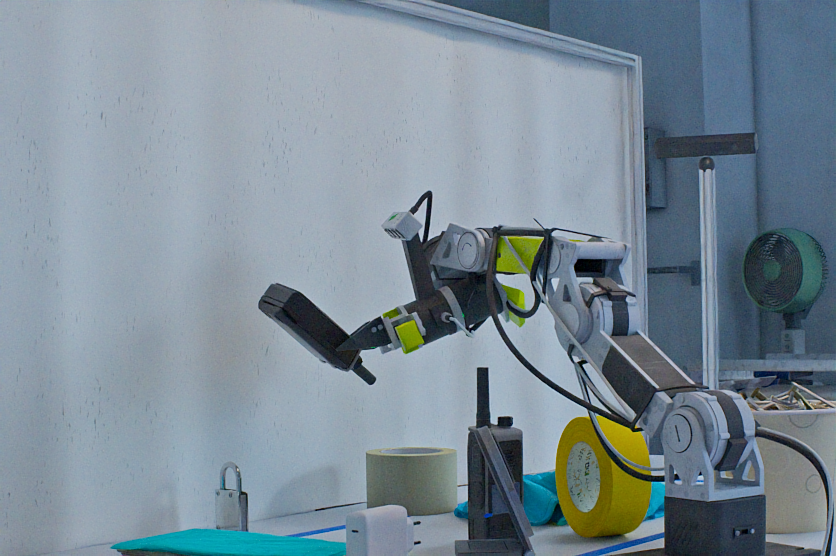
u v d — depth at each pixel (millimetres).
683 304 4718
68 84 1539
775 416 1535
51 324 1512
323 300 1865
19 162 1489
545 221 2261
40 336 1502
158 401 1631
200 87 1702
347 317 1899
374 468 1792
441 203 2064
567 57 2335
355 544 1343
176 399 1655
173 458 1647
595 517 1547
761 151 4971
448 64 2086
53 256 1517
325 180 1873
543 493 1679
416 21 2024
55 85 1524
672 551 1377
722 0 4816
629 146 2465
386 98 1967
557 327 1529
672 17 4746
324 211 1870
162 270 1642
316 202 1857
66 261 1532
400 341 1704
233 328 1732
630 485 1519
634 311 1513
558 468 1629
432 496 1774
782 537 1521
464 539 1576
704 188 2345
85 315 1556
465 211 2105
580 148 2354
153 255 1632
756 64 4982
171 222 1656
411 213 1720
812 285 4525
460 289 1710
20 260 1488
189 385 1677
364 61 1934
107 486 1576
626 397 1447
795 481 1538
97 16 1578
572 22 4991
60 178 1527
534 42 2233
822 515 1551
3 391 1467
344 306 1895
